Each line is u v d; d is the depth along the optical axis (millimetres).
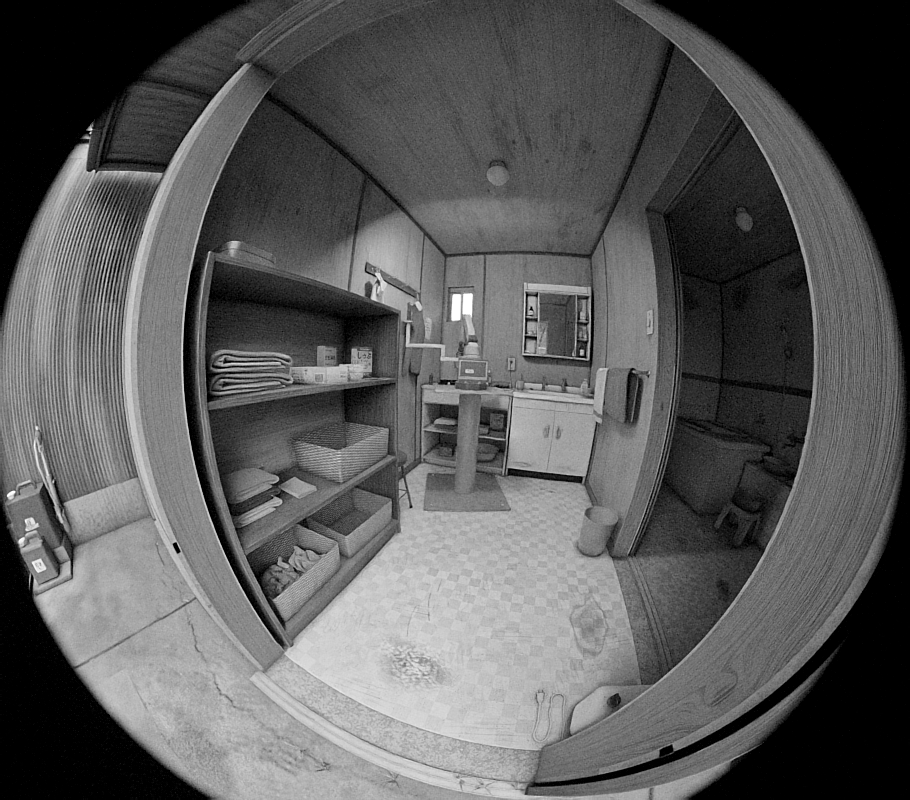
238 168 440
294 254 861
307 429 1098
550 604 853
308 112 511
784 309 712
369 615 783
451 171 1142
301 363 1023
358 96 492
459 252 2460
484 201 1470
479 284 2498
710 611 506
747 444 1068
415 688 486
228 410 696
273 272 507
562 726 299
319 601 726
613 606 765
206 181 230
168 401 305
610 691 290
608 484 1436
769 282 813
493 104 579
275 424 915
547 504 1744
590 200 1209
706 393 1856
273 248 750
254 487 612
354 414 1338
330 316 1153
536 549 1250
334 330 1199
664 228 768
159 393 283
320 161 775
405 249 1748
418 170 1130
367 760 195
